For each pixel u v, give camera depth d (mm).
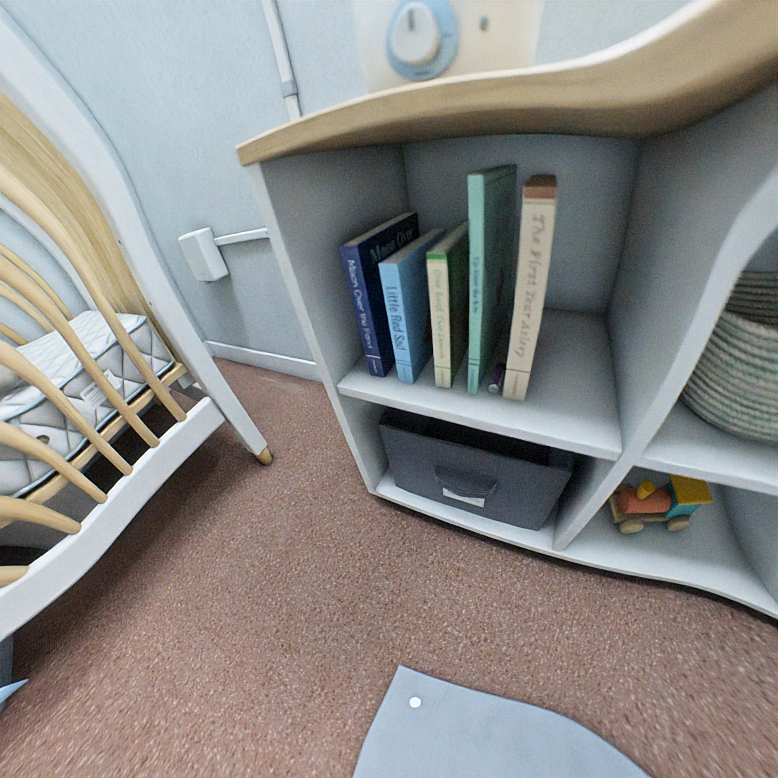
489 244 259
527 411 323
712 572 342
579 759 265
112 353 407
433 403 354
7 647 441
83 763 331
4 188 244
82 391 365
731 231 116
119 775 317
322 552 574
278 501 679
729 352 206
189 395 699
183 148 595
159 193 748
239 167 583
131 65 494
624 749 273
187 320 491
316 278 327
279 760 298
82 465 367
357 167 339
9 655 433
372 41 170
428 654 410
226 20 371
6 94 251
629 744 275
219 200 676
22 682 324
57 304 641
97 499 377
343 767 288
